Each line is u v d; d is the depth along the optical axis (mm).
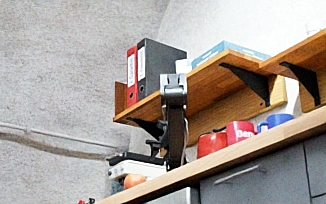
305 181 1434
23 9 2866
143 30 3213
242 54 2288
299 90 2282
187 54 2992
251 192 1574
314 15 2344
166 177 1828
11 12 2837
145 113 2762
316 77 2223
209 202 1702
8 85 2870
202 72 2387
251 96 2495
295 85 2346
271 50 2500
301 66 2183
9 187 2861
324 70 2202
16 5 2844
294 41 2402
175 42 3104
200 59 2401
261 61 2342
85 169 3108
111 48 3145
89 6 3028
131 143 3241
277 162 1521
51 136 3009
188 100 2639
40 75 2958
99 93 3147
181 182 1792
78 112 3085
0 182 2838
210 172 1706
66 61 3026
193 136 2758
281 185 1493
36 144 2957
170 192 1894
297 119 1443
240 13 2720
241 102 2538
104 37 3110
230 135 1720
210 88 2530
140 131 3194
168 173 1824
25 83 2919
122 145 3229
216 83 2486
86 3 3016
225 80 2462
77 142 3092
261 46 2556
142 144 3150
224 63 2313
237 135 1705
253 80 2396
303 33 2371
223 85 2506
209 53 2357
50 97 2993
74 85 3067
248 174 1597
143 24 3207
